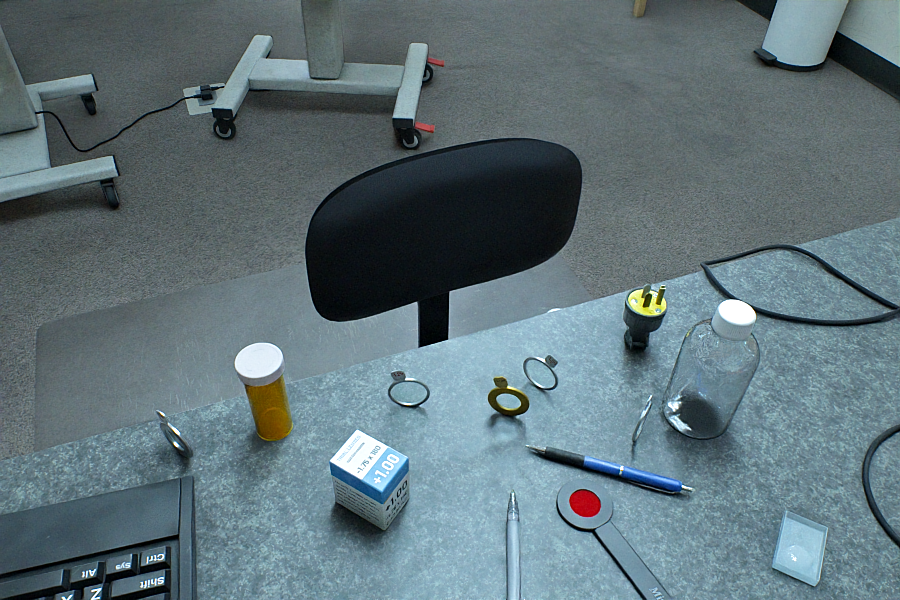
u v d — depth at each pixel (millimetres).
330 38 2361
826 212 2232
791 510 602
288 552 566
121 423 1612
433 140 2475
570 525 587
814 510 602
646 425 660
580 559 567
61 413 1627
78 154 2368
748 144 2501
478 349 722
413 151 2424
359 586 548
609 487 613
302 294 1918
